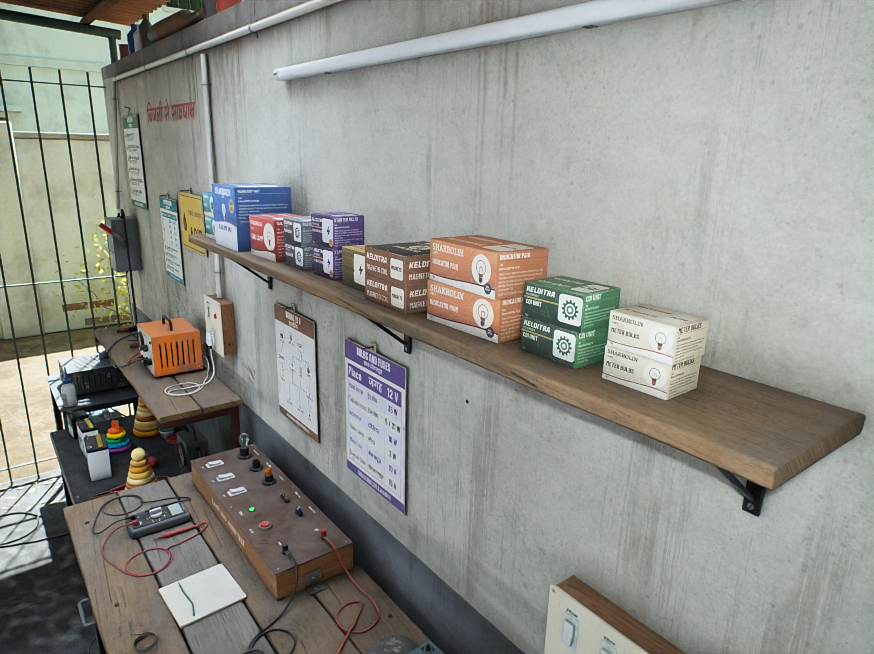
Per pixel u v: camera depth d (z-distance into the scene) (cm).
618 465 87.0
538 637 106.7
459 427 116.0
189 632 130.4
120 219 302.6
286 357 176.6
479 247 80.3
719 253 70.6
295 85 148.3
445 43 98.3
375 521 149.3
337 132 135.7
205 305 218.2
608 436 87.6
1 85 293.2
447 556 126.0
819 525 66.3
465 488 117.4
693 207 72.2
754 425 57.2
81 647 229.1
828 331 62.7
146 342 225.2
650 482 83.0
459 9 98.8
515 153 93.8
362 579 147.8
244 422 218.9
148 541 160.0
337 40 129.9
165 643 127.4
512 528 107.9
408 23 109.8
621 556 89.0
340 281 115.2
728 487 74.0
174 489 184.6
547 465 98.5
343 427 155.6
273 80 157.7
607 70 78.7
